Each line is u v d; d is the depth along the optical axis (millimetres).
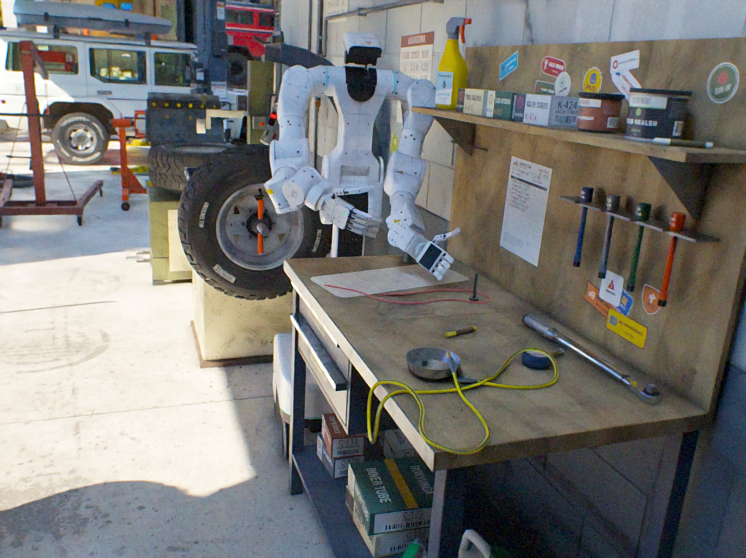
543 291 1882
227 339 3492
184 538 2225
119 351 3613
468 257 2300
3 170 8871
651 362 1495
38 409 2974
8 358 3450
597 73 1624
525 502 2095
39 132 6010
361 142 2419
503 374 1469
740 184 1255
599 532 1761
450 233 2023
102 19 9473
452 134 2199
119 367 3426
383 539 1918
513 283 2031
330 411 2575
